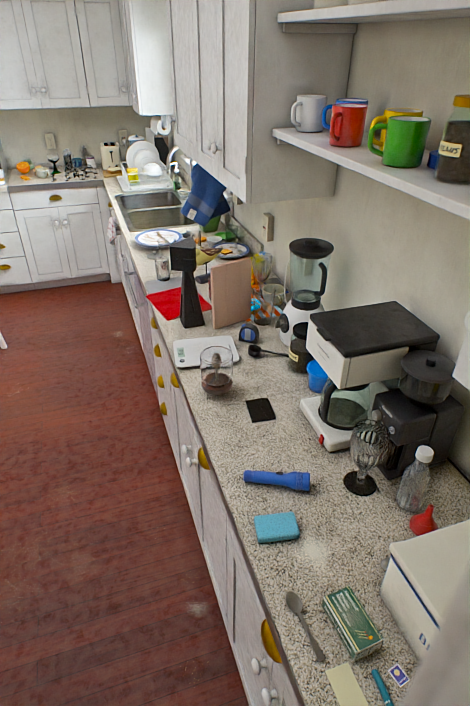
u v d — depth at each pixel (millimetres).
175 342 1685
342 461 1234
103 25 3445
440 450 1178
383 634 875
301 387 1497
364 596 934
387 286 1389
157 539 2069
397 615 875
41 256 3933
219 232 2663
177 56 2040
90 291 4110
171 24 2031
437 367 1064
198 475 1659
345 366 1093
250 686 1425
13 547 2035
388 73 1224
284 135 1329
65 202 3755
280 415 1385
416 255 1242
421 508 1111
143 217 3066
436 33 1049
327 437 1253
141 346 3373
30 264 3933
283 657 858
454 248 1109
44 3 3276
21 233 3779
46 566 1962
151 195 3400
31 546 2039
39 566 1962
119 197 3291
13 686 1597
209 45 1600
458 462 1225
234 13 1340
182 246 1626
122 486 2314
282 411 1400
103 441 2574
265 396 1459
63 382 3016
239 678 1619
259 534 1027
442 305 1181
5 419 2721
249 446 1279
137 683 1606
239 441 1295
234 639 1553
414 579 801
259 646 1194
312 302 1596
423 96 1120
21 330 3555
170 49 2105
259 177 1472
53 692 1583
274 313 1899
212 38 1534
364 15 907
